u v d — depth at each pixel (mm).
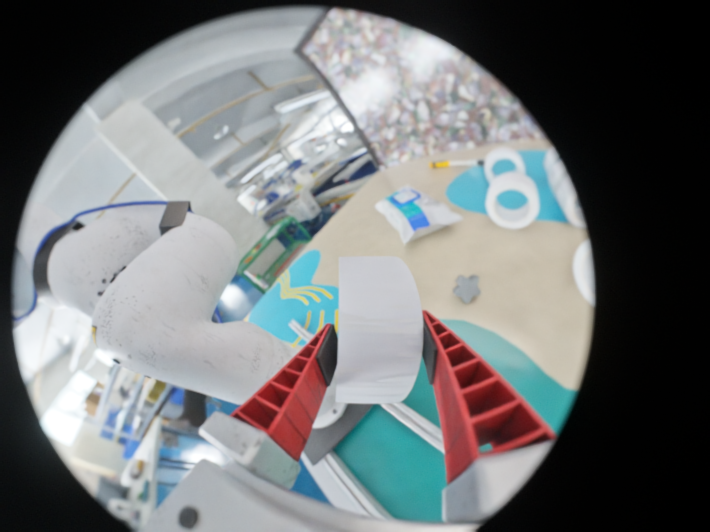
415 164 622
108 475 1337
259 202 3383
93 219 1867
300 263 690
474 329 174
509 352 121
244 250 1947
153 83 693
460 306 207
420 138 537
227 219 1738
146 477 443
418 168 575
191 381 105
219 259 145
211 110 2352
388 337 71
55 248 59
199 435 1006
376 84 411
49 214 63
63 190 666
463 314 197
